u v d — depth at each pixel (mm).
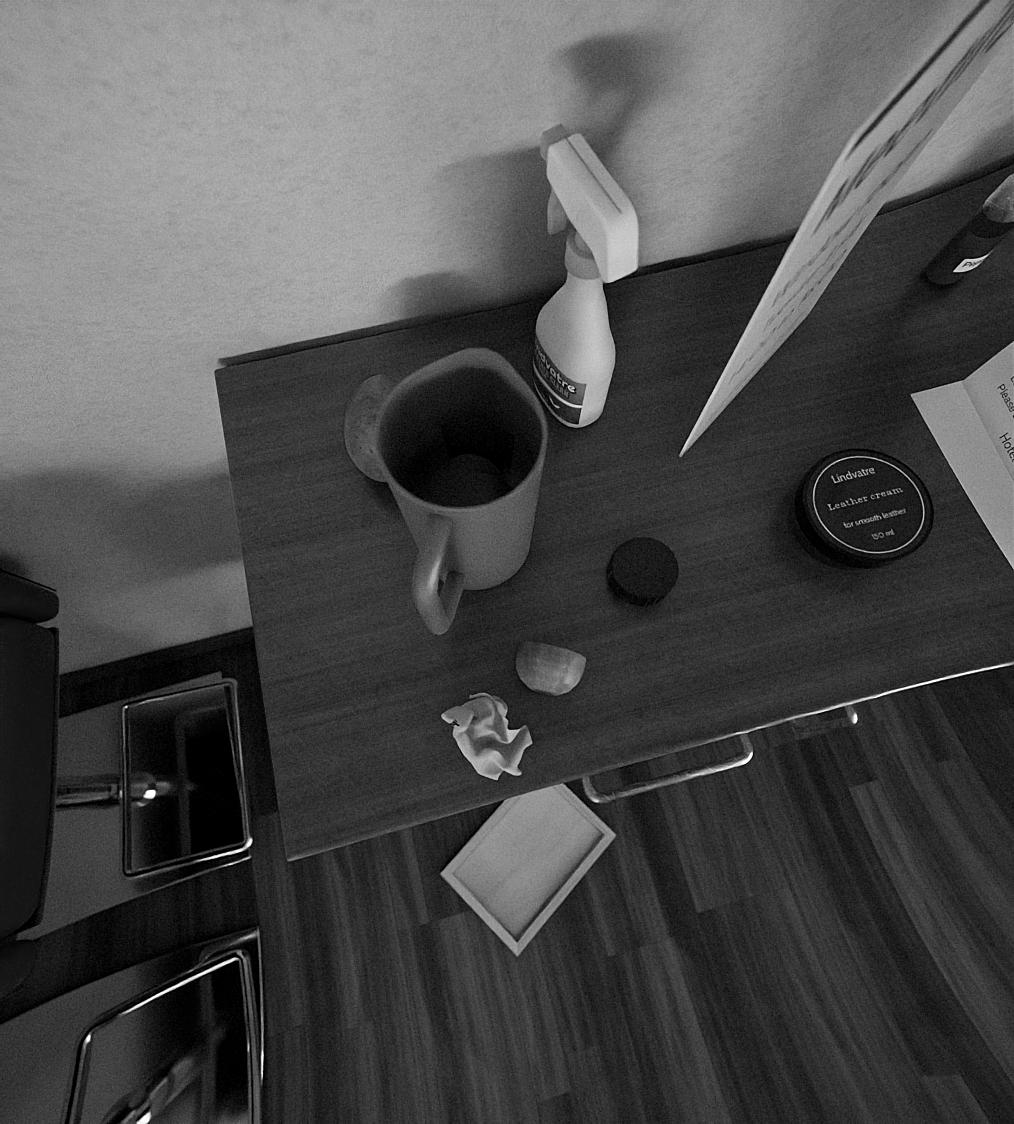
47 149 444
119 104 427
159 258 517
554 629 540
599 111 497
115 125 435
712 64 495
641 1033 1217
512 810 1335
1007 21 406
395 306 626
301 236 528
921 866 1304
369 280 588
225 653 1449
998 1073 1222
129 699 1288
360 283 589
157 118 434
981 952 1266
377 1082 1200
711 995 1234
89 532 869
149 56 411
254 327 605
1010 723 1390
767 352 581
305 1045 1217
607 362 520
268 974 1251
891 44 540
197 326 587
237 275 547
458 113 470
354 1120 1187
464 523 397
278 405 611
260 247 528
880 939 1265
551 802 1340
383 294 608
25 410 637
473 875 1298
